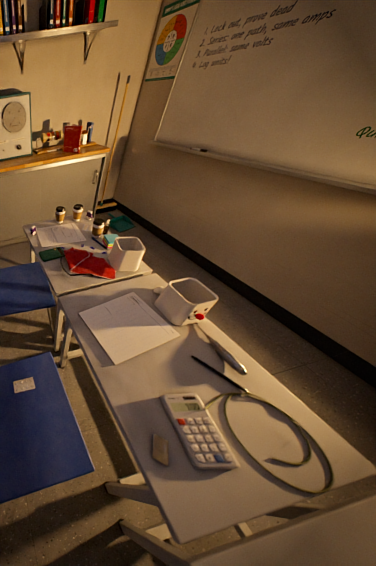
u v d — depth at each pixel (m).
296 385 1.103
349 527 0.378
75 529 0.836
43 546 0.815
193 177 1.723
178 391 0.568
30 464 0.687
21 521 0.869
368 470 0.425
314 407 1.028
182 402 0.534
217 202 1.587
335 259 1.094
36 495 0.919
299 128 1.111
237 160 1.344
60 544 0.813
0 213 2.148
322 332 1.196
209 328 0.691
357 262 1.030
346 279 1.073
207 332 0.681
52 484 0.646
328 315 1.160
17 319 1.640
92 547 0.799
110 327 0.731
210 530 0.394
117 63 1.870
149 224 2.296
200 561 0.371
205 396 0.552
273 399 0.530
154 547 0.572
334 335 1.154
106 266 0.951
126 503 0.871
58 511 0.877
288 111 1.136
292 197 1.198
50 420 0.766
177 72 1.653
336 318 1.134
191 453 0.466
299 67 1.068
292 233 1.229
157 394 0.569
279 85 1.148
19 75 1.785
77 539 0.817
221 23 1.332
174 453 0.478
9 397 0.847
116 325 0.734
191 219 1.817
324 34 0.978
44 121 2.057
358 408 1.006
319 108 1.035
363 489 0.824
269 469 0.442
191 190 1.762
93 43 1.746
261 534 0.389
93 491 0.907
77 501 0.891
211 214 1.647
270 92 1.187
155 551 0.571
